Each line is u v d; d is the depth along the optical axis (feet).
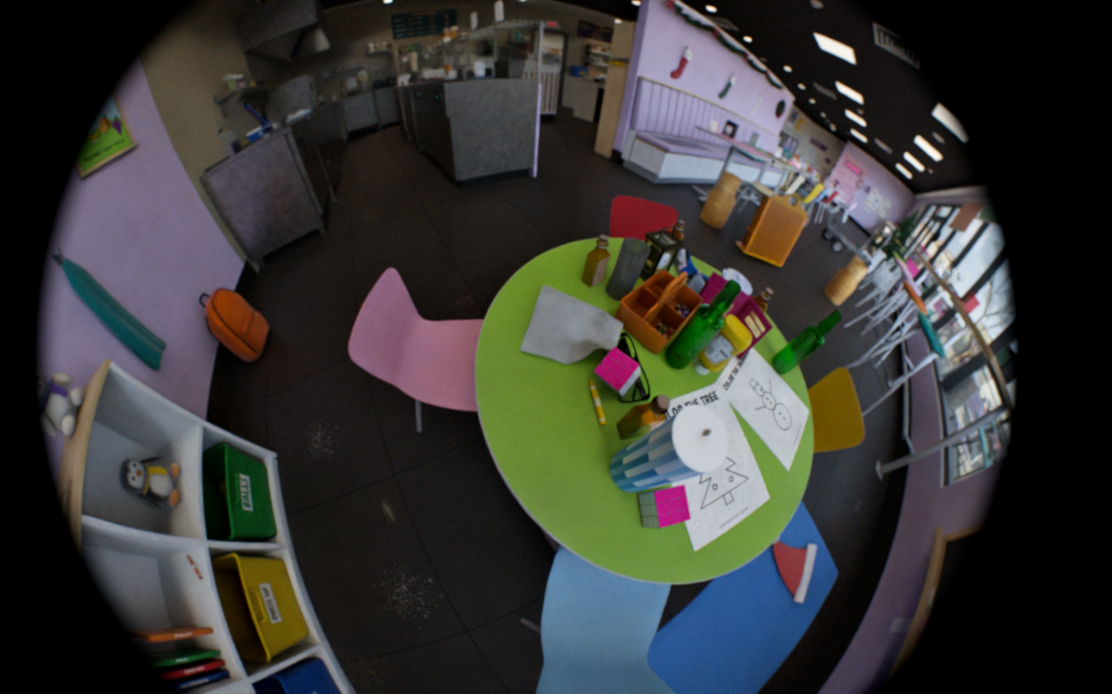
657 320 1.929
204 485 1.719
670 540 1.124
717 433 0.794
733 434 1.444
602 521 1.200
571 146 9.570
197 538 0.910
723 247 5.831
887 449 2.623
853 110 5.622
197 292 2.552
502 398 1.563
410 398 3.315
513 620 1.971
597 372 1.487
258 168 3.202
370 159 8.963
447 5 8.384
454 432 3.111
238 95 2.545
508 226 5.508
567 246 2.392
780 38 4.169
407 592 2.048
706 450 0.762
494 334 1.810
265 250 4.595
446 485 2.763
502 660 1.688
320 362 3.522
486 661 1.670
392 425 3.100
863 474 2.468
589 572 1.557
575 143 9.942
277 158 3.341
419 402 2.404
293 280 4.569
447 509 2.616
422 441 3.022
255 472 2.117
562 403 1.560
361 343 1.773
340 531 2.313
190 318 2.329
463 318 4.058
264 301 4.236
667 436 0.826
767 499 1.185
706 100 6.794
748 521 1.130
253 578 1.239
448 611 1.980
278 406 3.063
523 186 6.755
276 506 2.164
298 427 2.938
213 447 1.730
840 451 2.809
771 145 10.385
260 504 1.946
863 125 6.250
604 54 15.028
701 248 5.636
